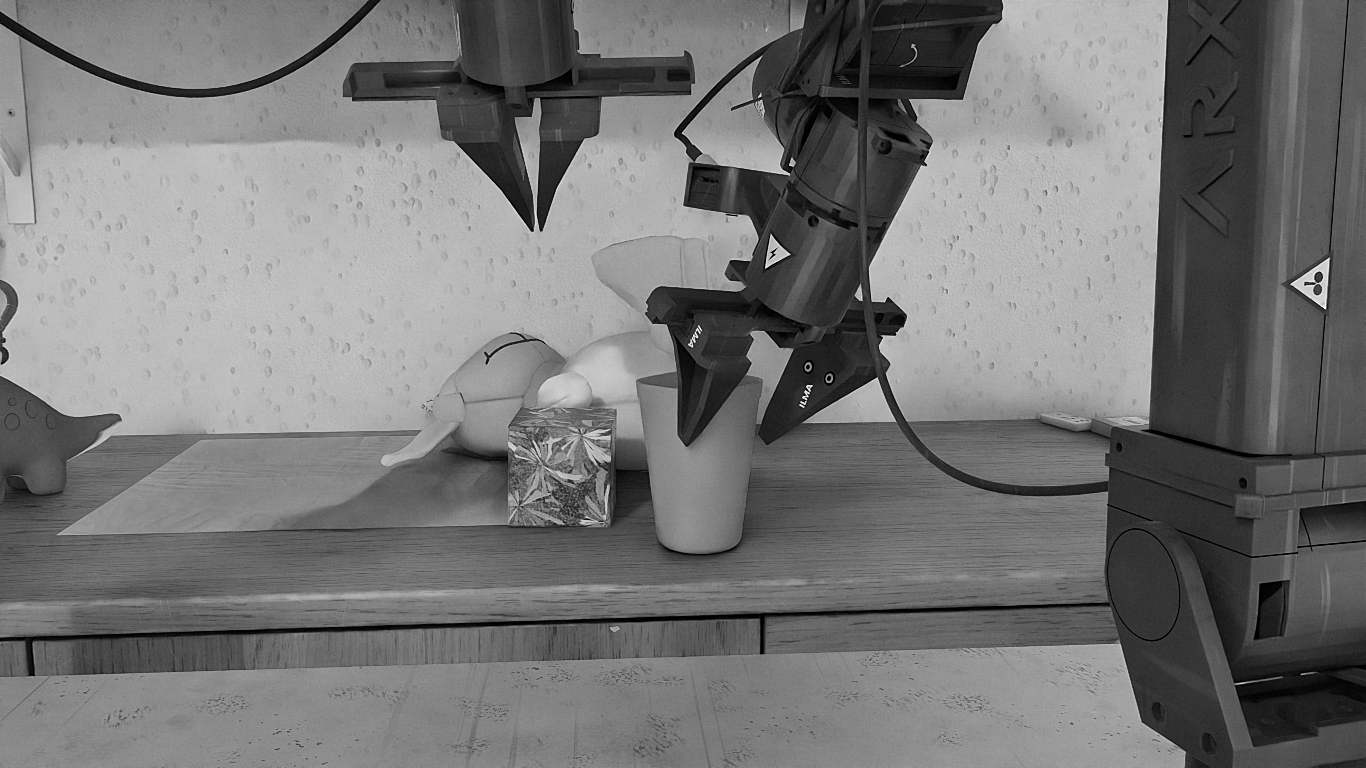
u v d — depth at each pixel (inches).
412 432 40.72
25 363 40.39
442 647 25.54
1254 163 12.21
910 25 19.99
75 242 39.90
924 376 43.22
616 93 23.07
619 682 20.57
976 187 42.27
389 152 40.32
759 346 42.51
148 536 28.79
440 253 41.01
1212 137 12.76
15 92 38.81
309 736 18.56
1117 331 43.59
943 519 30.24
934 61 21.49
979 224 42.50
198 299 40.55
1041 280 43.03
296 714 19.33
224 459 36.63
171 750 18.11
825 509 31.16
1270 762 12.23
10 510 31.06
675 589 25.46
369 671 21.03
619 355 33.87
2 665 24.77
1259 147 12.14
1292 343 12.29
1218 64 12.62
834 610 25.89
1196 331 13.13
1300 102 11.94
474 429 35.57
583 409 31.41
